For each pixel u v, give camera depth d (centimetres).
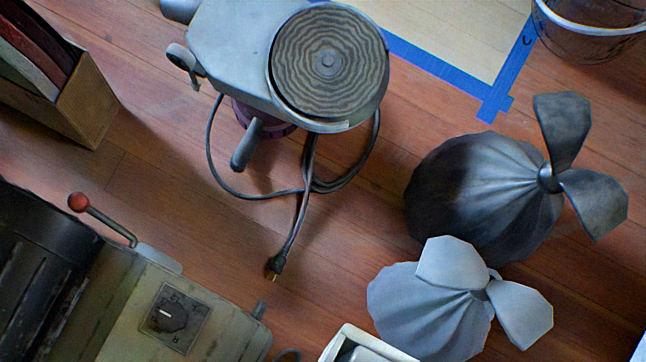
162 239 129.0
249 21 103.1
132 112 129.9
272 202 129.3
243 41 103.0
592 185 88.8
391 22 130.6
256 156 129.6
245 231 129.1
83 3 130.6
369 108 102.1
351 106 99.3
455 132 129.8
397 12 130.7
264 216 129.2
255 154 129.6
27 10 97.8
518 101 130.0
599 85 130.2
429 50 130.4
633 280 128.8
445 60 130.3
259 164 129.6
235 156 120.9
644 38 130.5
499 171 103.6
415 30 130.5
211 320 93.8
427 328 111.3
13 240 88.1
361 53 99.6
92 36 130.4
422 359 118.6
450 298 104.7
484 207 104.9
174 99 130.0
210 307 92.9
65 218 89.4
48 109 113.4
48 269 90.5
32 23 98.4
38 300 91.0
